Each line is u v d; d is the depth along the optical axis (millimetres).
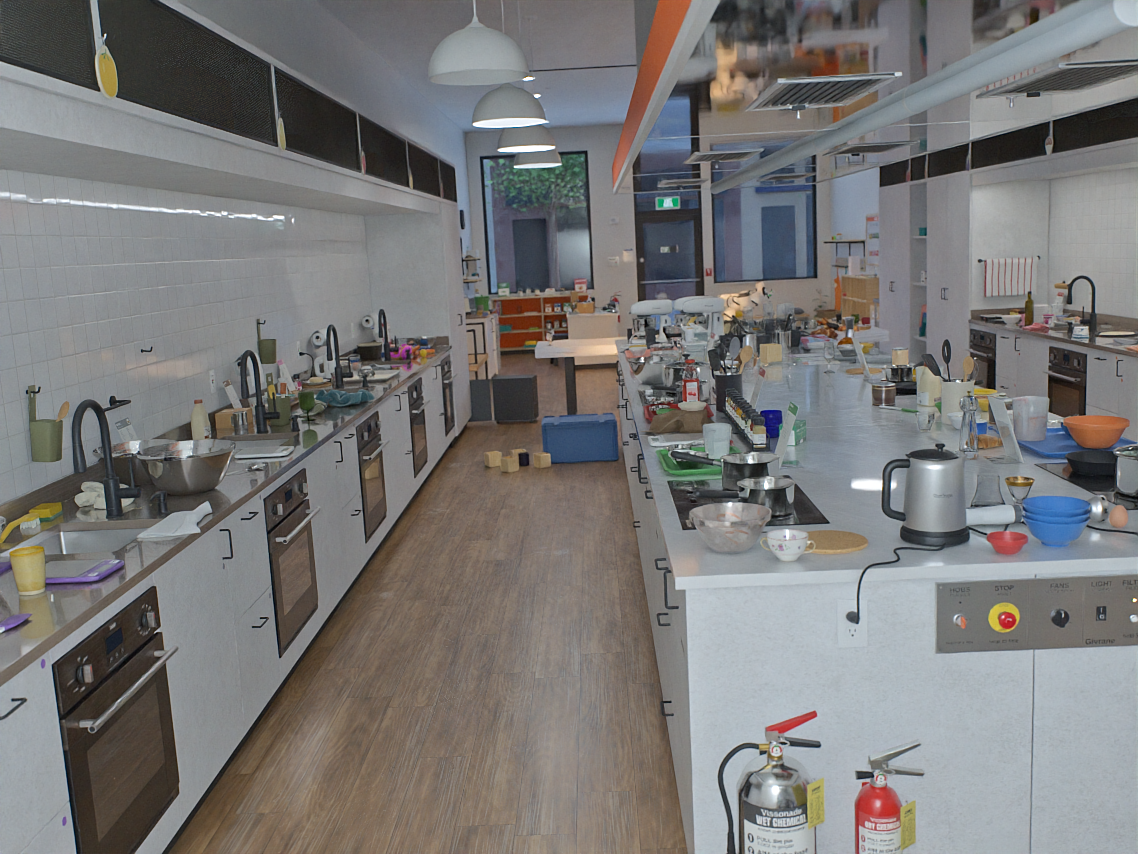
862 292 14737
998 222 9483
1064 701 2616
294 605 4516
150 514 3673
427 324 9720
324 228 8127
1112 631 2573
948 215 10031
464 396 10541
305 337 7448
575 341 11171
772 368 6459
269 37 6925
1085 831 2669
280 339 6853
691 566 2636
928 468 2677
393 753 3898
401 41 9972
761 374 4727
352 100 9324
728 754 2530
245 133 4147
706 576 2557
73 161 3552
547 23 9506
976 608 2570
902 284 11623
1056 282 9387
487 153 18025
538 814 3427
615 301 18234
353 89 9386
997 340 9013
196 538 3424
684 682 2782
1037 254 9521
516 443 9954
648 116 3447
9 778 2349
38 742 2475
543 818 3401
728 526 2665
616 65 11934
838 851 2690
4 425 3624
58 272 4040
